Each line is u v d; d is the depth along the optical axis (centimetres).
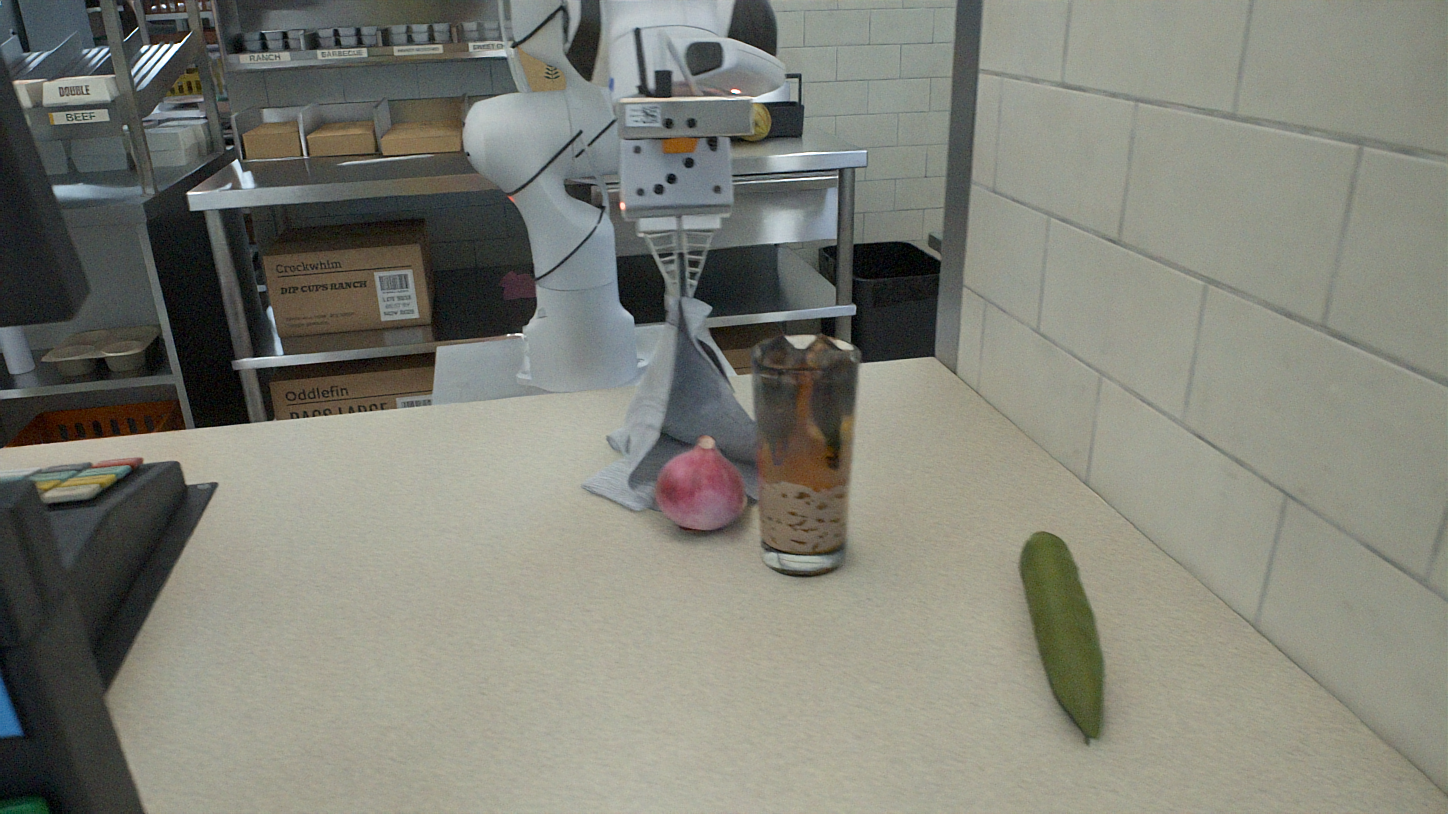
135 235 226.1
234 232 264.3
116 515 65.5
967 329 98.0
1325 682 55.8
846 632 61.4
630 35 71.8
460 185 217.3
